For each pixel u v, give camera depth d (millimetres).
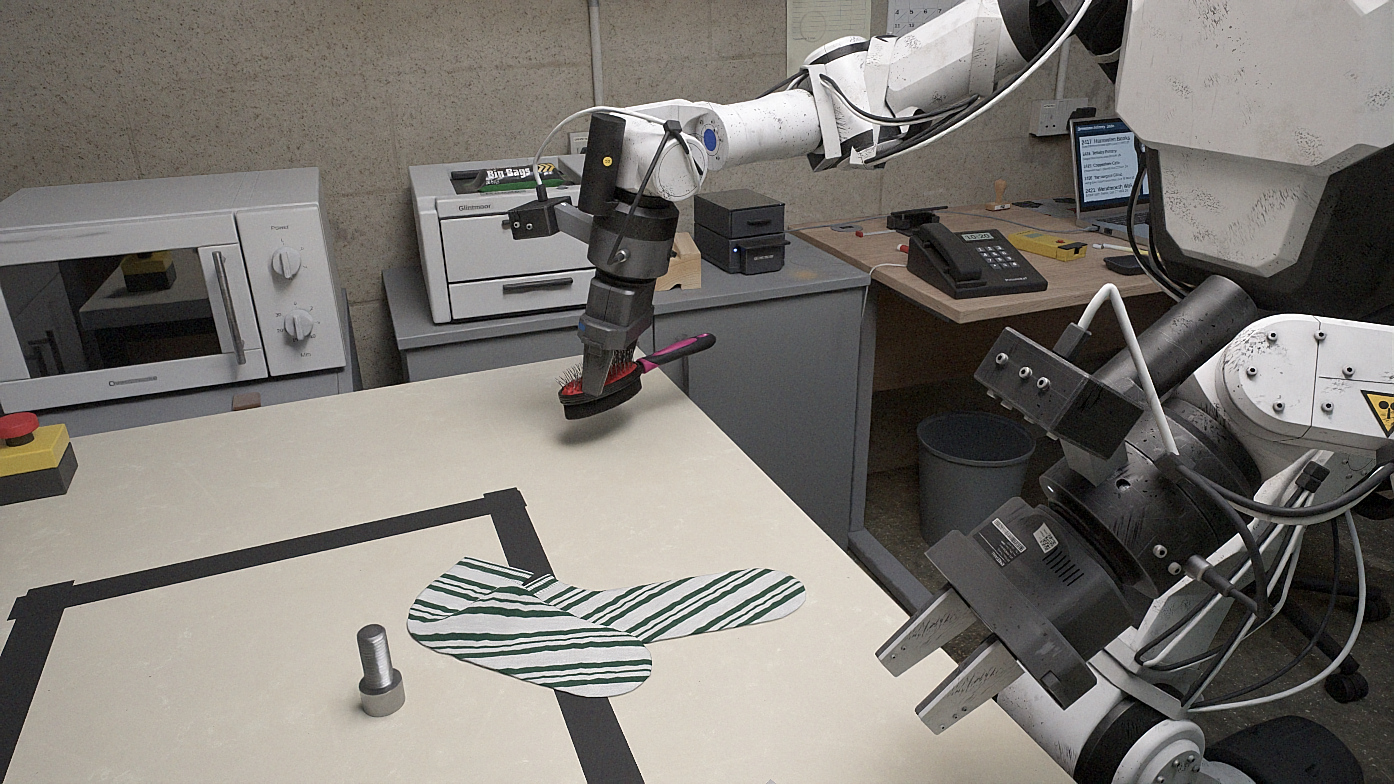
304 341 1400
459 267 1516
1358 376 448
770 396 1828
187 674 703
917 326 2232
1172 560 473
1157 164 795
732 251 1790
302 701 674
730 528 880
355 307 1895
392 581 810
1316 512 429
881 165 1060
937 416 2270
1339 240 685
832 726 643
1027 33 900
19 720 660
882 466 2573
